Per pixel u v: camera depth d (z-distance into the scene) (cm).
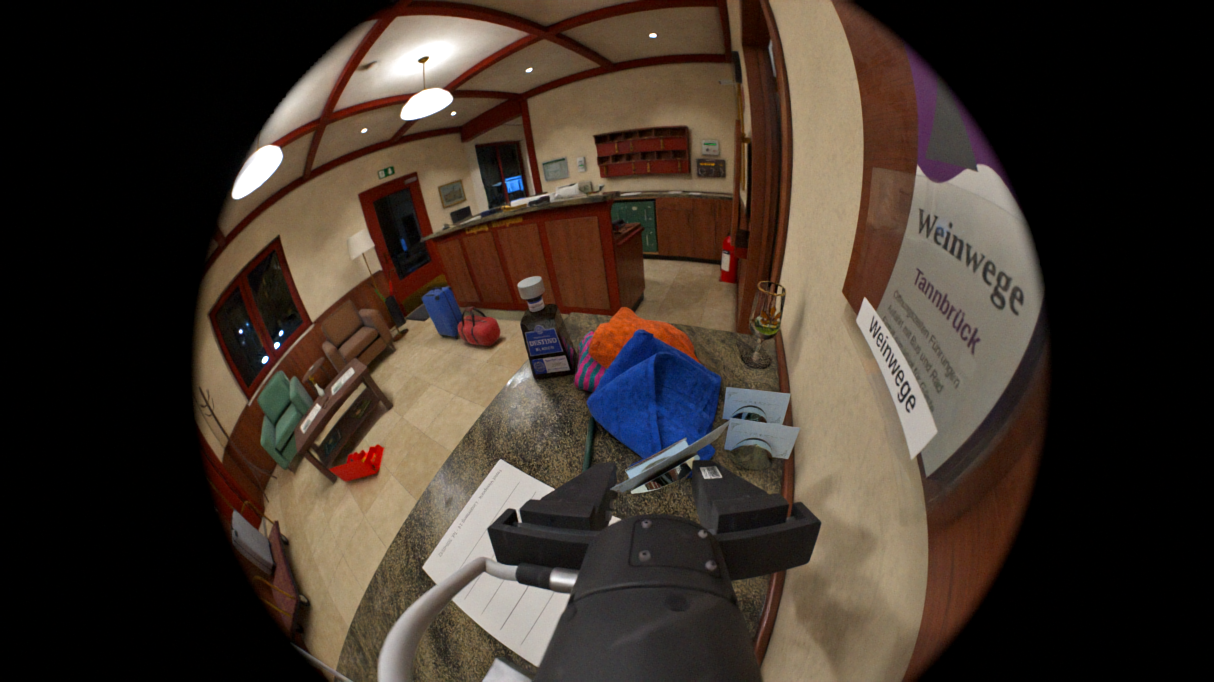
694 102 206.7
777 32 14.0
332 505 97.9
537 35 88.9
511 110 259.5
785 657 9.7
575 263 189.5
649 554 6.4
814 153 23.9
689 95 201.5
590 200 143.9
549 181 342.4
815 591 12.5
